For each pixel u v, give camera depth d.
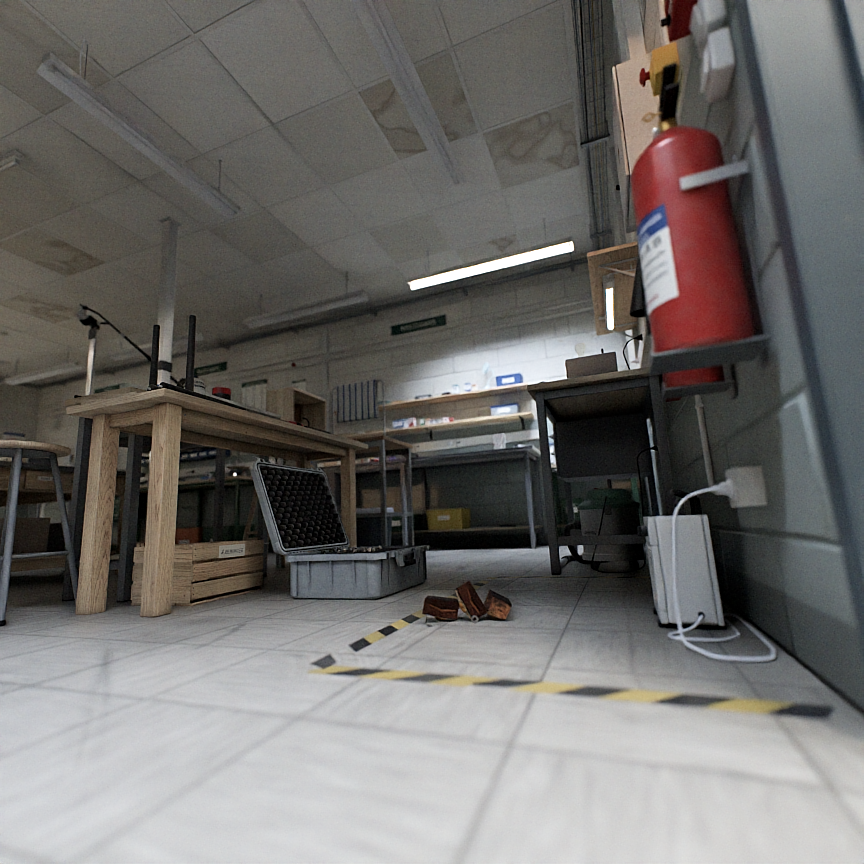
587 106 3.086
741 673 0.757
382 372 5.589
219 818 0.437
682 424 1.732
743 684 0.709
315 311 5.083
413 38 2.606
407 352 5.503
